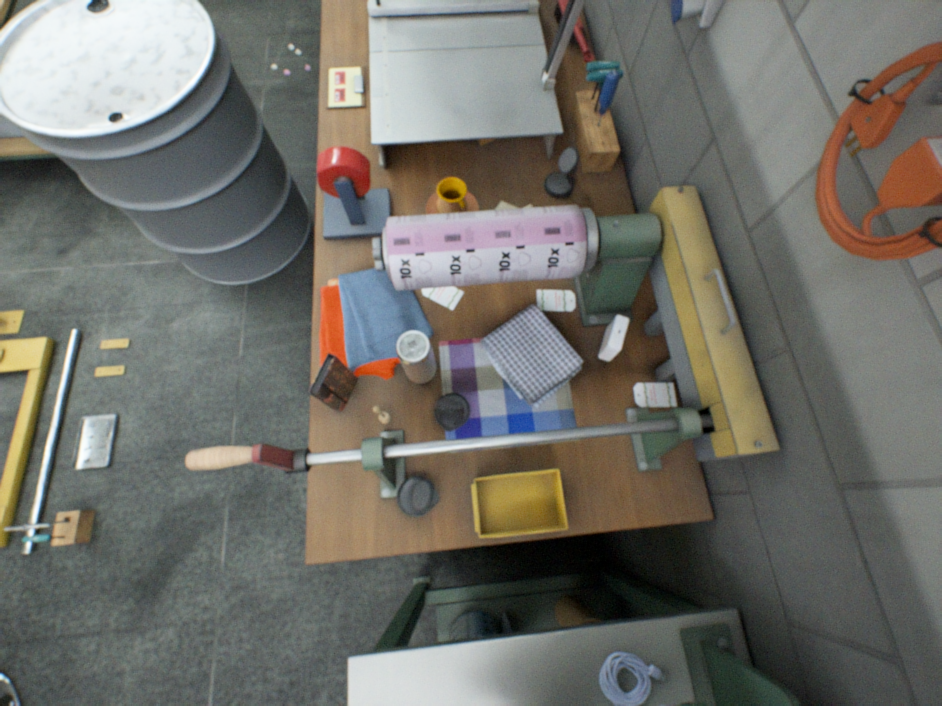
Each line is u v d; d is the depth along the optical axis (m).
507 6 1.197
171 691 1.478
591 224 0.811
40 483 1.659
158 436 1.757
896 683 0.535
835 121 0.553
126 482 1.696
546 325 0.929
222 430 1.772
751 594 0.801
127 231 2.067
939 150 0.389
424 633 1.555
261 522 1.661
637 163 1.114
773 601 0.744
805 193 0.608
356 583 1.602
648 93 1.026
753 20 0.678
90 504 1.666
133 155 1.271
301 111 2.342
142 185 1.381
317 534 0.850
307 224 2.082
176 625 1.542
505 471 0.900
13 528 1.446
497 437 0.726
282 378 1.851
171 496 1.683
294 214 1.936
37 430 1.752
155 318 1.925
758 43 0.671
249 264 1.888
